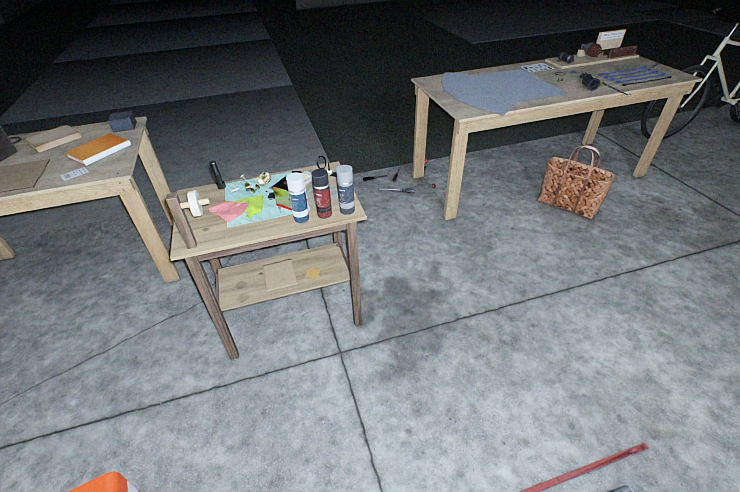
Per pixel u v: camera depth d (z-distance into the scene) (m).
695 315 2.220
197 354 2.130
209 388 1.979
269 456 1.728
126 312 2.365
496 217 2.940
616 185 3.204
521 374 1.983
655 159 3.487
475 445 1.736
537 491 1.589
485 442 1.744
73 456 1.754
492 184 3.271
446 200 2.835
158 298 2.441
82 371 2.074
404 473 1.661
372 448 1.740
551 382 1.946
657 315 2.228
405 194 3.202
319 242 2.790
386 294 2.407
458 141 2.528
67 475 1.696
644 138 3.780
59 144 2.269
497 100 2.550
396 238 2.796
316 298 2.401
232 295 2.008
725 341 2.088
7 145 2.175
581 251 2.637
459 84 2.782
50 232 2.972
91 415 1.893
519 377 1.971
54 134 2.305
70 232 2.964
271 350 2.134
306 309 2.339
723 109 4.205
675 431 1.754
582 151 3.632
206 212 1.771
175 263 2.673
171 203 1.444
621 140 3.765
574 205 2.900
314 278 2.080
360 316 2.190
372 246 2.740
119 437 1.810
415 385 1.956
